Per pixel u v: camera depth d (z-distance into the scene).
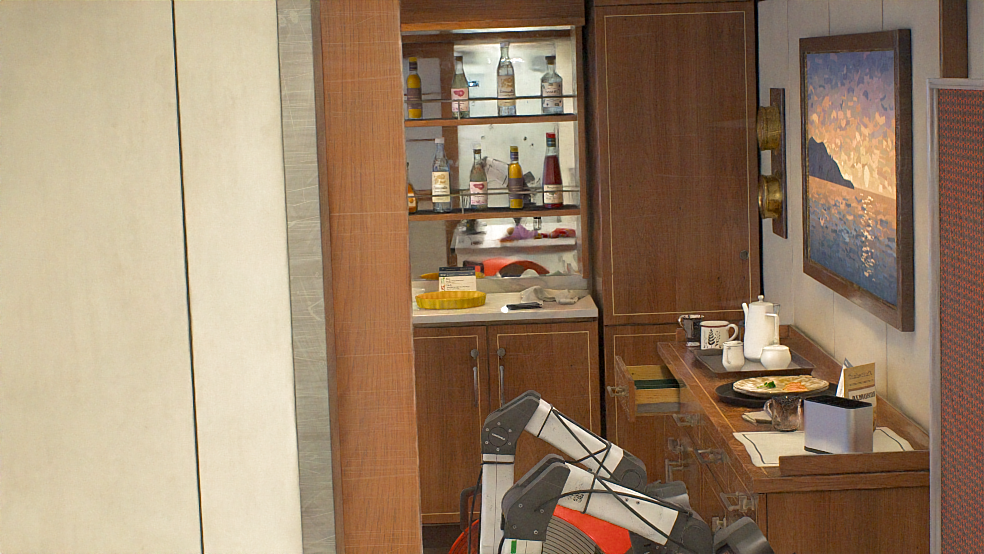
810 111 5.744
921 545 4.238
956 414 3.733
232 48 1.858
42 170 1.869
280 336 1.892
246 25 1.855
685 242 6.916
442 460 6.998
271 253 1.882
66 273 1.881
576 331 6.948
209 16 1.854
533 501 2.704
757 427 4.783
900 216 4.533
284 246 1.881
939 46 3.996
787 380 5.311
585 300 7.170
